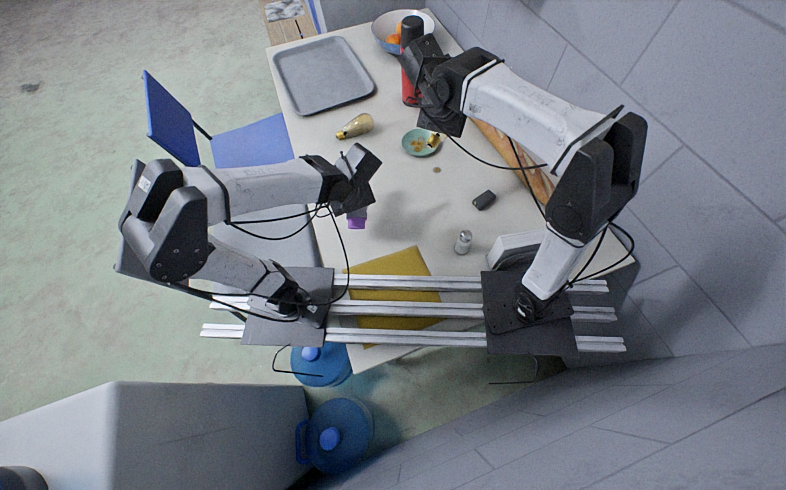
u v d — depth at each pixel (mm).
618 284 880
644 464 356
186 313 1510
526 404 952
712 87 526
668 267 715
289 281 585
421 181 908
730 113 515
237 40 2643
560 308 668
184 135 1159
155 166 338
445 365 1345
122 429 472
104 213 1824
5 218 1840
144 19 2884
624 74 662
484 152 950
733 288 599
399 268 779
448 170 923
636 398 590
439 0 1309
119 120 2216
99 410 466
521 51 939
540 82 907
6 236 1777
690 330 715
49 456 441
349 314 723
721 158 548
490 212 846
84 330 1492
